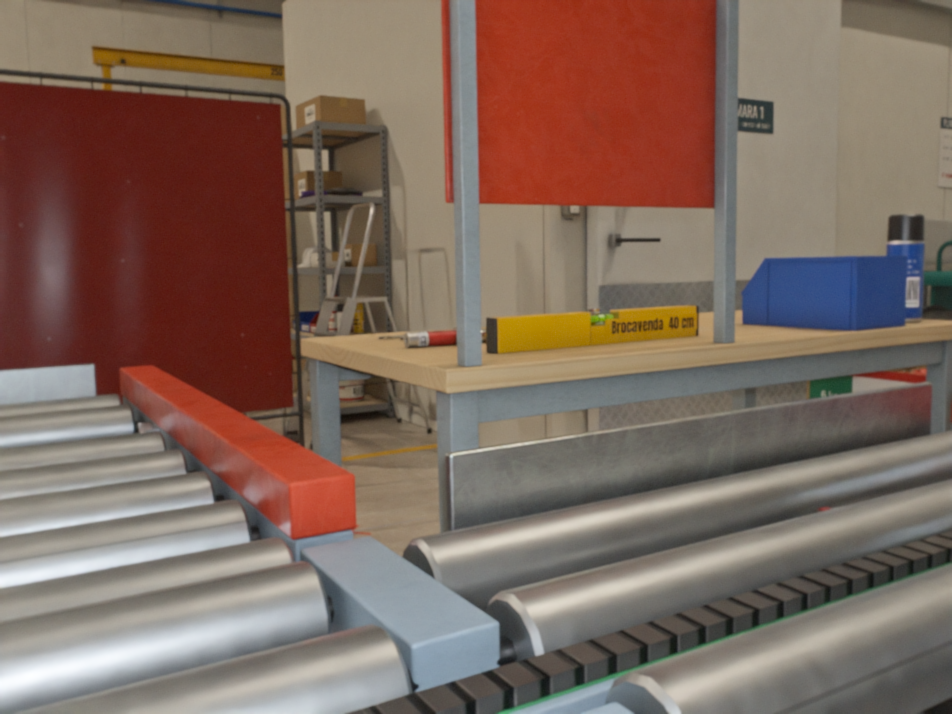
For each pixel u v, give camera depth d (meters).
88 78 3.528
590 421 3.928
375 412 5.556
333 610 0.661
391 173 5.170
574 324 1.251
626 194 1.176
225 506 0.823
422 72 4.731
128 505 0.889
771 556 0.682
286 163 6.745
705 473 0.968
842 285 1.440
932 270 4.833
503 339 1.185
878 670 0.516
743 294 1.614
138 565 0.660
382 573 0.665
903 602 0.567
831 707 0.489
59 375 1.571
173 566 0.663
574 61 1.114
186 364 3.839
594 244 3.812
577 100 1.122
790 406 1.032
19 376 1.538
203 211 3.822
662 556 0.657
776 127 4.318
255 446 0.894
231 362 3.942
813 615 0.549
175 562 0.669
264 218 3.971
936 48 5.107
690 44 1.213
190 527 0.791
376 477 3.871
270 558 0.692
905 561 0.680
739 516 0.846
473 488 0.812
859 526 0.743
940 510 0.797
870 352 1.467
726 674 0.476
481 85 1.047
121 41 11.381
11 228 3.435
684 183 1.229
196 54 11.876
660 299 4.013
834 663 0.505
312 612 0.625
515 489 0.836
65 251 3.542
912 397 1.157
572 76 1.114
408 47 4.857
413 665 0.541
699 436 0.958
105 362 3.661
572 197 1.130
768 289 1.566
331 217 5.978
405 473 3.935
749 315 1.606
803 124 4.418
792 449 1.040
